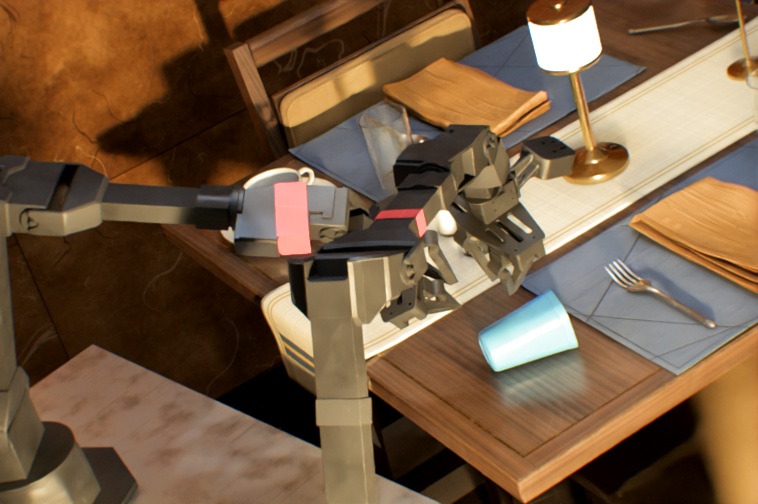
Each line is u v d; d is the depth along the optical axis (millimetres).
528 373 2031
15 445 1960
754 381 2347
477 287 2210
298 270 1560
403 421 3305
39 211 1778
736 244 2101
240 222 1790
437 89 2655
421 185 1716
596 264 2179
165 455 2083
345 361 1530
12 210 1786
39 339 3122
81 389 2256
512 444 1929
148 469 2069
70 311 3136
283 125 2772
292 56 3203
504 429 1955
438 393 2046
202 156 3173
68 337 3151
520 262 1862
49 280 3095
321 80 2760
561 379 2004
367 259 1517
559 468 1898
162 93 3092
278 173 2496
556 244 2244
